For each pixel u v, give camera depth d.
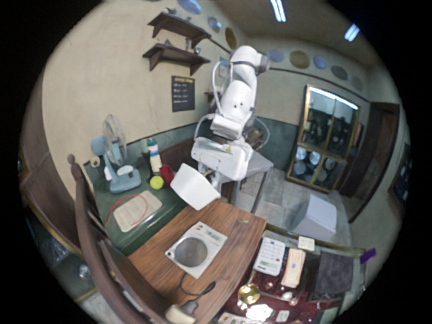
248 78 0.364
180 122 1.102
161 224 0.470
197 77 1.049
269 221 1.397
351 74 0.666
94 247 0.150
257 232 0.425
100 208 0.374
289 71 1.520
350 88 0.853
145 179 0.615
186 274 0.270
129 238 0.317
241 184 1.906
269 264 0.282
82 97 0.301
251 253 0.344
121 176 0.565
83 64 0.187
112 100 0.495
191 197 0.268
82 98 0.304
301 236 0.377
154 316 0.062
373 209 0.468
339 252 0.653
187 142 1.244
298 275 0.220
